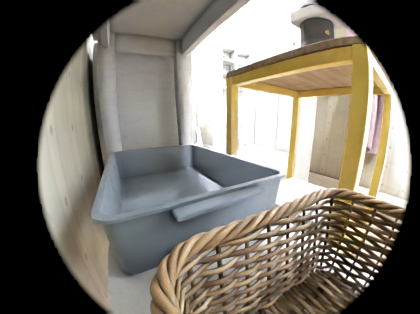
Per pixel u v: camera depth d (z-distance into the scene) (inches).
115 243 5.82
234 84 18.39
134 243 6.14
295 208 5.28
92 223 13.47
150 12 13.62
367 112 8.81
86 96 17.54
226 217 8.51
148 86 22.70
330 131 41.77
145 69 21.91
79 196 11.38
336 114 39.66
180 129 23.69
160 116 24.60
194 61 104.75
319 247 6.61
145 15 14.00
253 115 62.63
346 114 37.55
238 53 102.76
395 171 29.86
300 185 24.94
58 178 8.01
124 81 20.89
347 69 13.52
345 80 17.40
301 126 41.42
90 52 19.04
